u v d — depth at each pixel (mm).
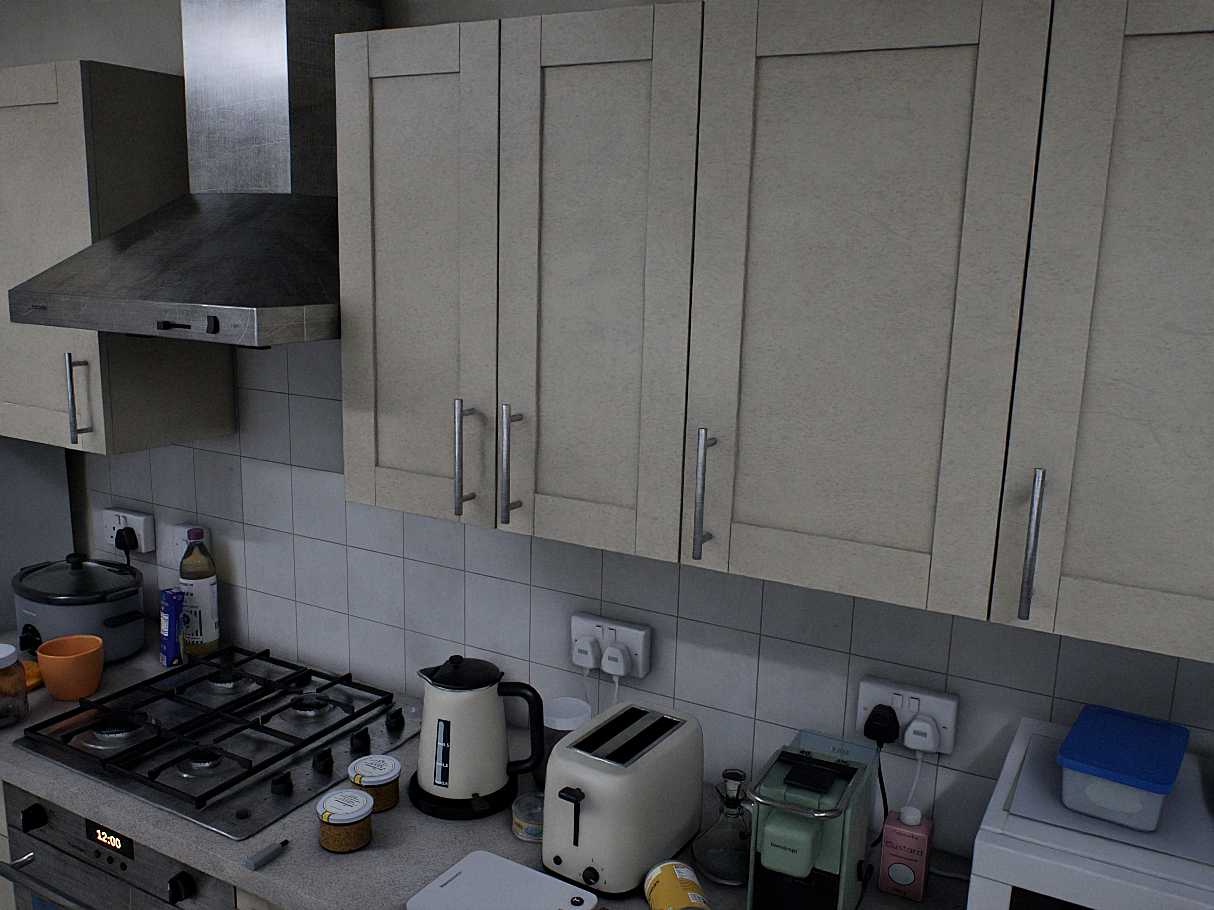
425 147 1505
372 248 1579
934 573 1239
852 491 1279
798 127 1238
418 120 1504
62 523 2492
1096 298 1112
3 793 1870
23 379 2075
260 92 1736
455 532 1990
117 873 1731
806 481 1306
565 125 1389
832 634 1649
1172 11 1029
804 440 1298
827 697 1671
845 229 1231
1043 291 1130
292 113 1720
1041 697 1507
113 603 2185
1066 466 1148
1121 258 1094
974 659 1546
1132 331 1100
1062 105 1091
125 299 1617
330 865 1538
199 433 2157
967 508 1208
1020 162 1120
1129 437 1118
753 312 1303
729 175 1282
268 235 1643
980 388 1179
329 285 1644
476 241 1480
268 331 1508
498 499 1537
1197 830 1177
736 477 1352
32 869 1863
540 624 1927
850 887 1373
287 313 1535
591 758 1490
